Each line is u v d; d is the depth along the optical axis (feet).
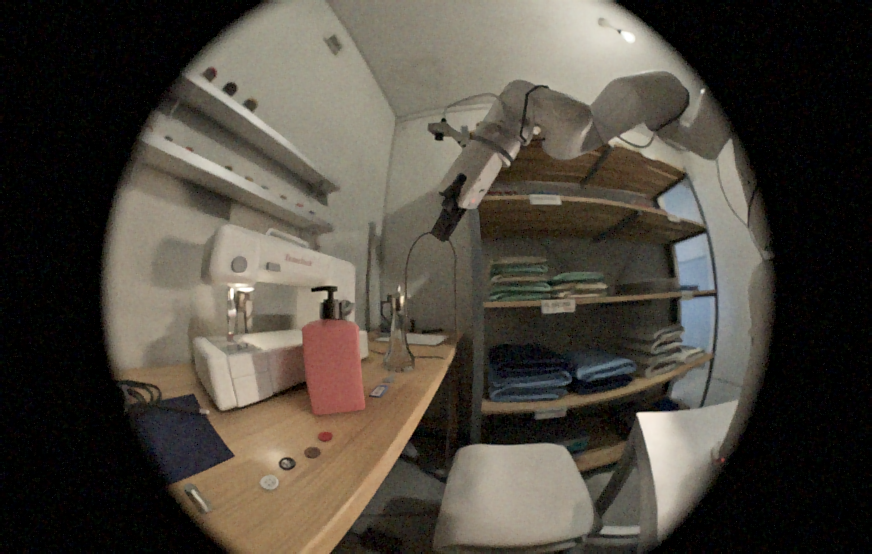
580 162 2.445
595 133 0.609
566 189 3.229
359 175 3.039
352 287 1.596
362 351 1.508
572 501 0.519
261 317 1.387
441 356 1.751
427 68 2.685
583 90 2.390
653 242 2.562
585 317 3.000
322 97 1.646
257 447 0.306
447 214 0.948
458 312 3.558
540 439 1.999
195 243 0.676
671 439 0.315
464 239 3.641
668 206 3.806
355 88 2.290
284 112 1.179
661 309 2.476
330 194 2.365
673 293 1.400
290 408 0.614
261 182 1.244
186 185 0.456
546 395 1.953
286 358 0.778
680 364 1.385
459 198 0.869
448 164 3.856
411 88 3.319
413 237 3.878
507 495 0.744
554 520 0.428
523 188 3.447
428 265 3.757
